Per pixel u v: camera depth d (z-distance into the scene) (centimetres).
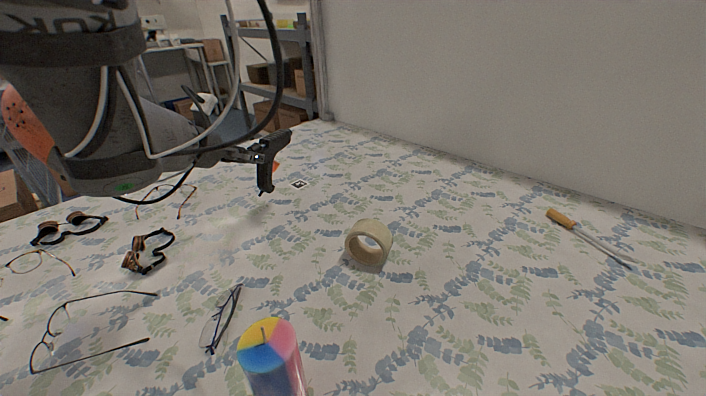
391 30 109.4
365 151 117.5
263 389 34.5
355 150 118.6
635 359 46.7
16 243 75.9
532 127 89.6
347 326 53.1
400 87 116.7
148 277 64.6
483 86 94.7
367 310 55.8
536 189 89.8
